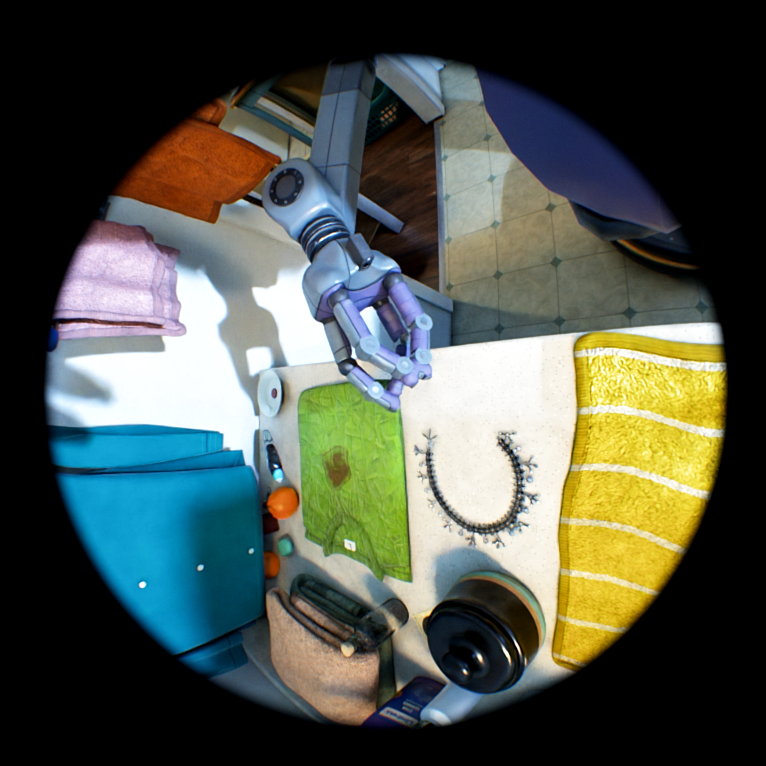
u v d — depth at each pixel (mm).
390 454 383
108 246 320
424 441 369
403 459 382
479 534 317
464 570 329
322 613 411
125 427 398
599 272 958
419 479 373
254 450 656
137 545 382
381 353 294
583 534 244
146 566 387
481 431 321
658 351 212
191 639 412
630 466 224
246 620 495
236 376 628
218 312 598
